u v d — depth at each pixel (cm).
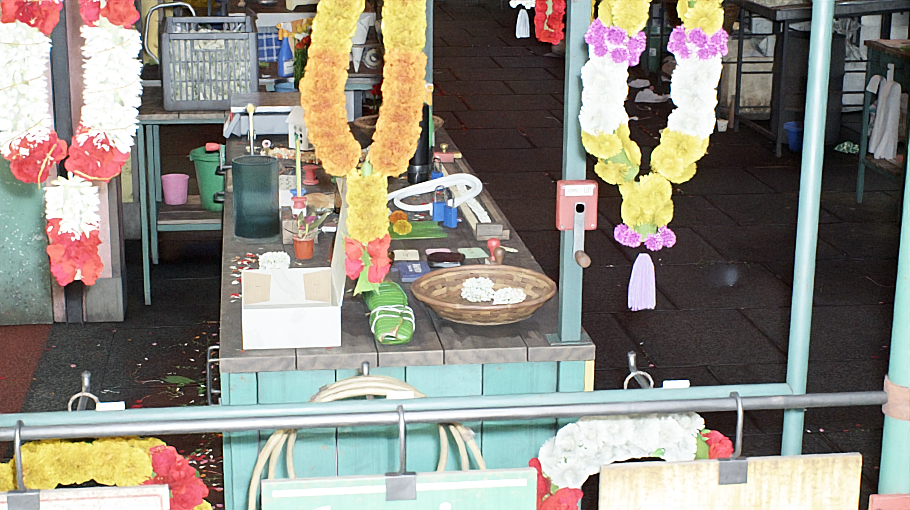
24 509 151.3
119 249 561.2
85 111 180.2
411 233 407.9
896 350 159.5
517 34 398.7
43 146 179.0
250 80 575.1
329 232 410.3
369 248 187.2
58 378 508.3
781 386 194.9
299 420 152.8
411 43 181.2
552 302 350.7
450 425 195.3
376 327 320.5
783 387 194.8
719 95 971.4
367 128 527.4
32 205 553.0
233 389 313.9
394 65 181.5
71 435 150.0
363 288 189.8
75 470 188.6
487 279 350.2
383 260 188.7
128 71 178.2
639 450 198.8
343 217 334.5
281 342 317.4
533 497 158.4
